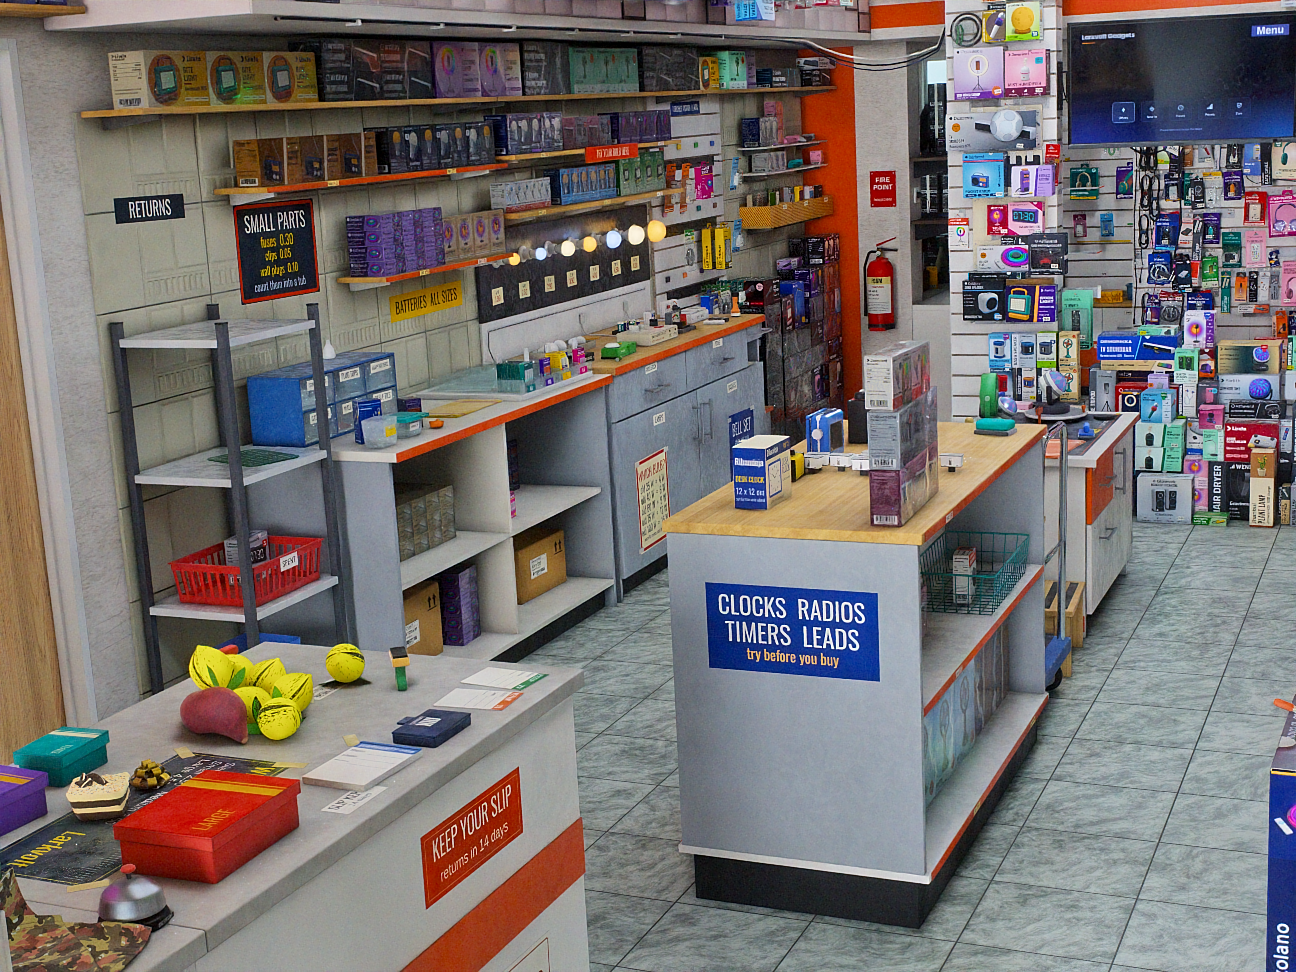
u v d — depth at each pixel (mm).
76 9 4534
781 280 9623
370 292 6092
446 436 5484
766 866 4129
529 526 6140
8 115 4589
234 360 5422
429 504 5815
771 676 3999
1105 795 4706
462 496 6037
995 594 4724
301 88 5373
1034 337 8194
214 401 5341
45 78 4666
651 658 6082
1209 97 7774
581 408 6616
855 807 3984
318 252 5808
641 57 7583
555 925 2957
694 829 4162
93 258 4842
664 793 4879
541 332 7226
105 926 2062
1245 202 8886
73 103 4764
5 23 4530
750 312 9039
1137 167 9166
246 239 5451
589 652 6187
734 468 4100
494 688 2897
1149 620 6216
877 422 3827
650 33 6636
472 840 2688
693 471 7343
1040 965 3813
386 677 2984
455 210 6591
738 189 9194
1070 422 6552
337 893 2360
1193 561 6948
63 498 4785
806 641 3946
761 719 4032
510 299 6968
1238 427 7480
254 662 3107
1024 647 5086
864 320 10151
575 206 7043
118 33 4914
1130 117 7899
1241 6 8291
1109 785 4772
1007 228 8371
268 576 5027
